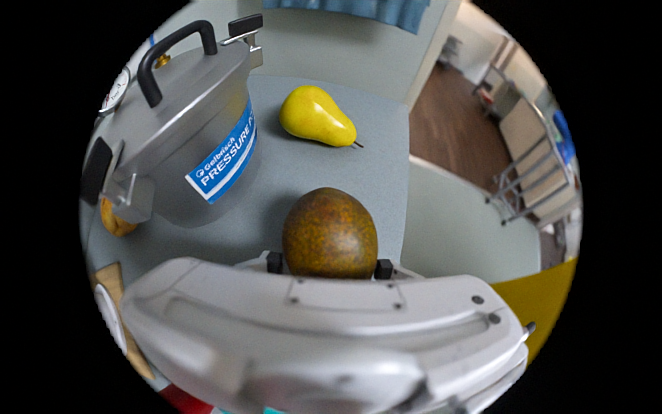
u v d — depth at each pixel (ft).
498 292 1.915
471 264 3.594
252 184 0.661
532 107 3.231
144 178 0.247
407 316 0.221
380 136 0.815
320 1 0.863
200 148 0.336
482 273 3.532
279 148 0.730
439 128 5.187
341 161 0.736
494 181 4.477
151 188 0.274
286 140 0.749
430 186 4.214
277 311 0.220
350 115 0.846
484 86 9.392
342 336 0.197
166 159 0.273
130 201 0.199
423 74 1.538
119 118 0.173
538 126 3.189
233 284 0.258
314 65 1.815
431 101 5.832
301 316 0.217
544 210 3.769
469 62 7.468
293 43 1.535
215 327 0.171
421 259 3.533
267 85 0.898
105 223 0.319
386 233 0.649
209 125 0.322
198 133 0.305
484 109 6.991
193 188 0.398
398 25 0.963
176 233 0.554
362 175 0.723
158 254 0.509
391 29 1.155
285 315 0.215
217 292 0.229
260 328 0.192
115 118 0.174
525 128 4.045
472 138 5.410
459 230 3.881
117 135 0.171
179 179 0.340
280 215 0.632
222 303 0.210
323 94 0.599
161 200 0.352
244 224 0.605
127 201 0.192
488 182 4.683
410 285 0.298
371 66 1.674
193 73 0.241
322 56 1.676
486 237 3.917
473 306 0.218
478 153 5.132
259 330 0.188
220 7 0.740
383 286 0.297
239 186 0.572
